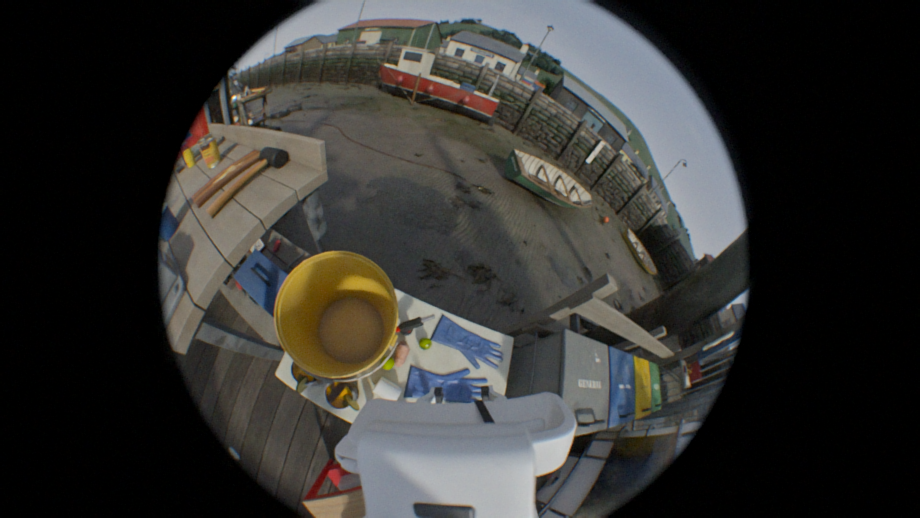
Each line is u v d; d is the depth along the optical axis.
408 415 0.124
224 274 0.173
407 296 0.622
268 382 0.518
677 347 0.586
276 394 0.508
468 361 0.564
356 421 0.105
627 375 0.525
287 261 0.724
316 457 0.403
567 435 0.072
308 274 0.335
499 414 0.120
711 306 0.389
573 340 0.528
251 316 0.497
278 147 0.323
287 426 0.434
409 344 0.533
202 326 0.116
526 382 0.584
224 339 0.181
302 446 0.406
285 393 0.541
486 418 0.111
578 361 0.484
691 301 0.570
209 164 0.185
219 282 0.160
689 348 0.519
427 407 0.138
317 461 0.389
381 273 0.381
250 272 0.485
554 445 0.070
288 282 0.282
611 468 0.298
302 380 0.269
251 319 0.490
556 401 0.117
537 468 0.068
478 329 0.646
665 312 0.790
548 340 0.600
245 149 0.310
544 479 0.554
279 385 0.547
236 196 0.230
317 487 0.192
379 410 0.127
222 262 0.163
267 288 0.501
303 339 0.306
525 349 0.709
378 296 0.456
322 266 0.359
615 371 0.514
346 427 0.593
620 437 0.447
